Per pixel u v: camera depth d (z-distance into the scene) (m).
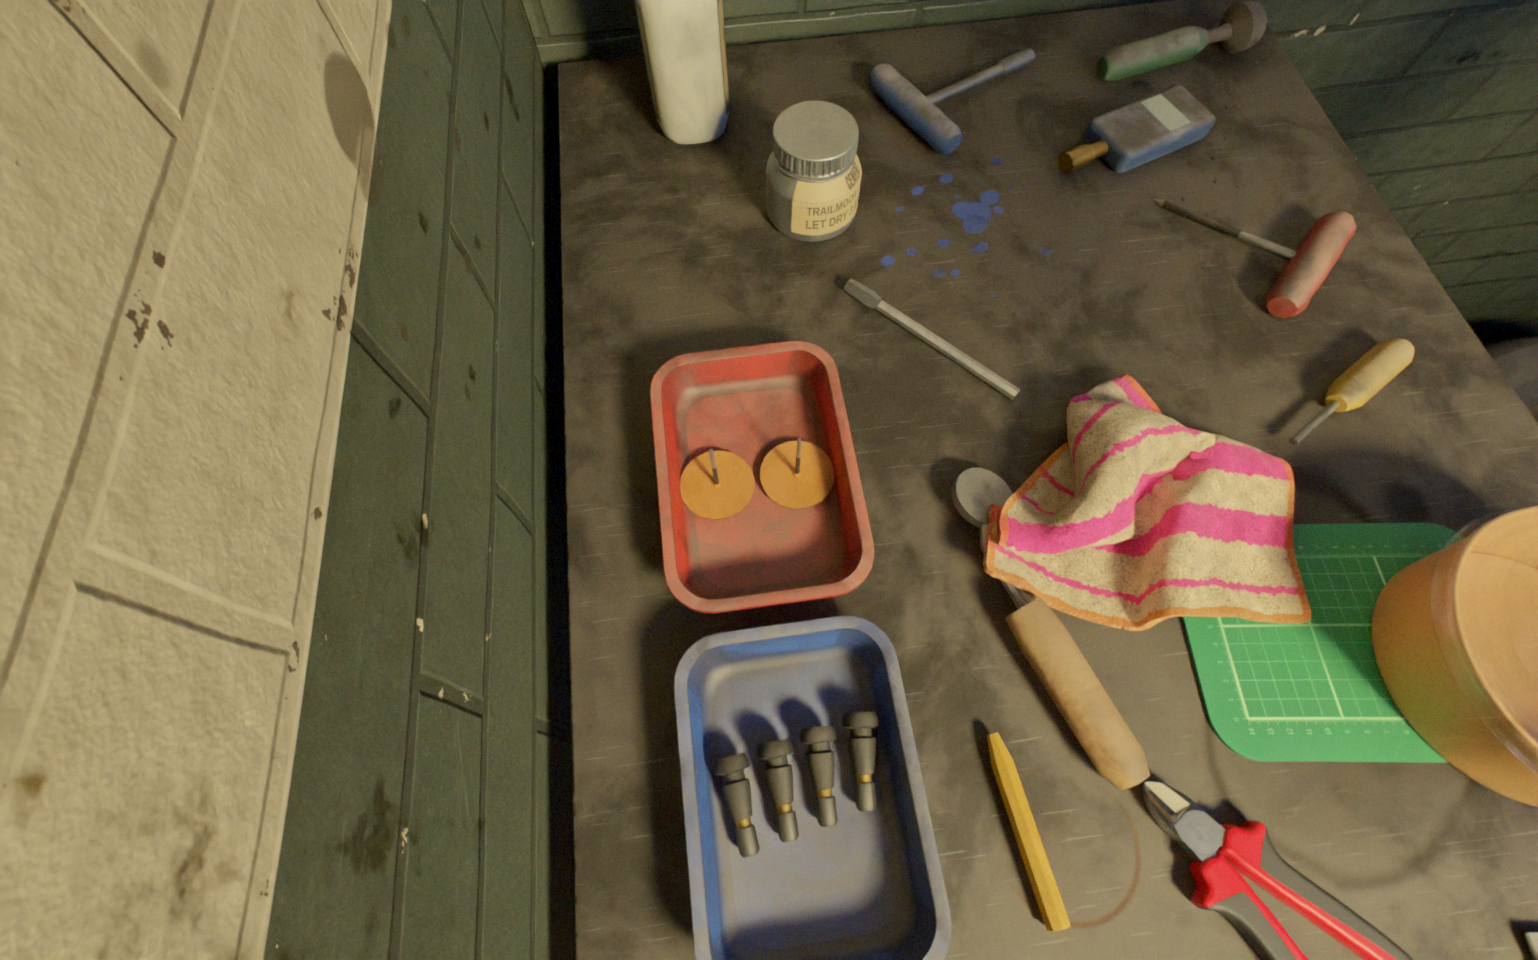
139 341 0.166
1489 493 0.467
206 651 0.174
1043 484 0.464
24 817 0.130
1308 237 0.534
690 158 0.599
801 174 0.506
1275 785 0.395
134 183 0.171
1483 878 0.378
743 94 0.631
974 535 0.458
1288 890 0.363
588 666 0.425
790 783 0.383
